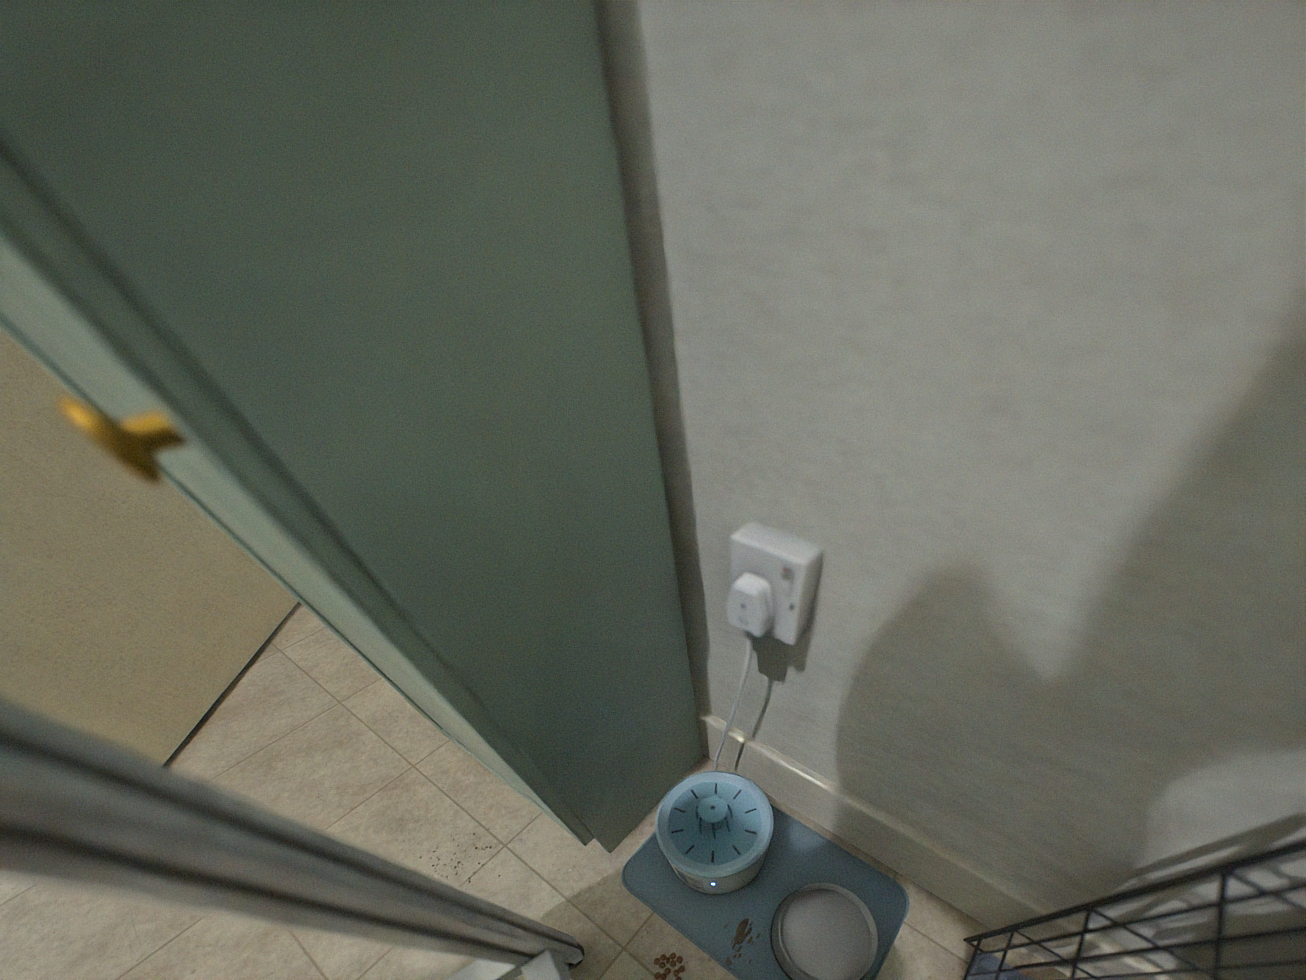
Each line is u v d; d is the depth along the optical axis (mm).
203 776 748
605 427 299
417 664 281
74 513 663
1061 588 263
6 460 601
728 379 291
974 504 258
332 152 158
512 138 192
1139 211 160
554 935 500
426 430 221
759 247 232
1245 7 127
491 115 184
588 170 220
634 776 599
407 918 272
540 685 372
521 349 236
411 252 186
